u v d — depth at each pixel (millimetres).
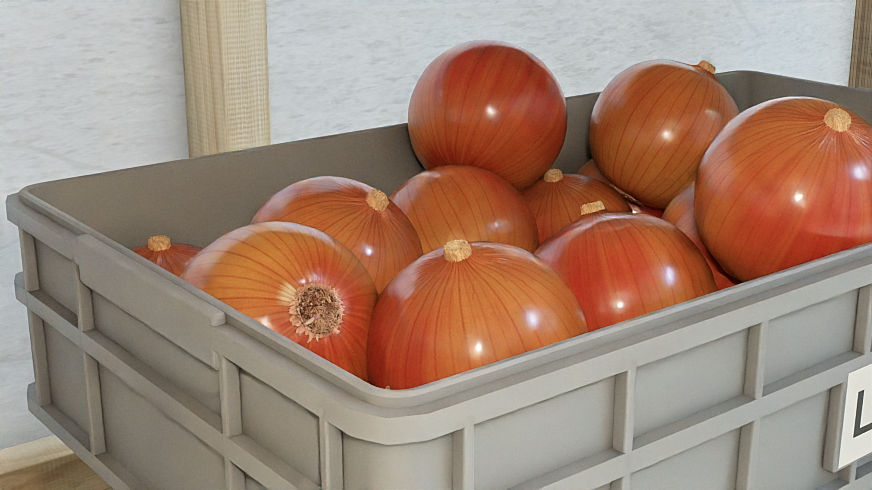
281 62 1124
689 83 647
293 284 443
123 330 477
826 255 472
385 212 537
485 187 590
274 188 635
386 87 1203
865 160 473
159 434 468
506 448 370
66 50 997
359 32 1168
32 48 979
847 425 477
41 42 983
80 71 1008
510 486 375
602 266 485
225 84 1015
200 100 1050
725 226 487
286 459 390
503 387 355
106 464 506
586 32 1350
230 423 406
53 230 503
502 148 623
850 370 469
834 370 462
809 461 478
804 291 437
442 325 431
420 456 349
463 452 351
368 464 351
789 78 819
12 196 553
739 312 416
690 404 421
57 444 1051
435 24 1221
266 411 394
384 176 677
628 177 655
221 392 404
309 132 1160
